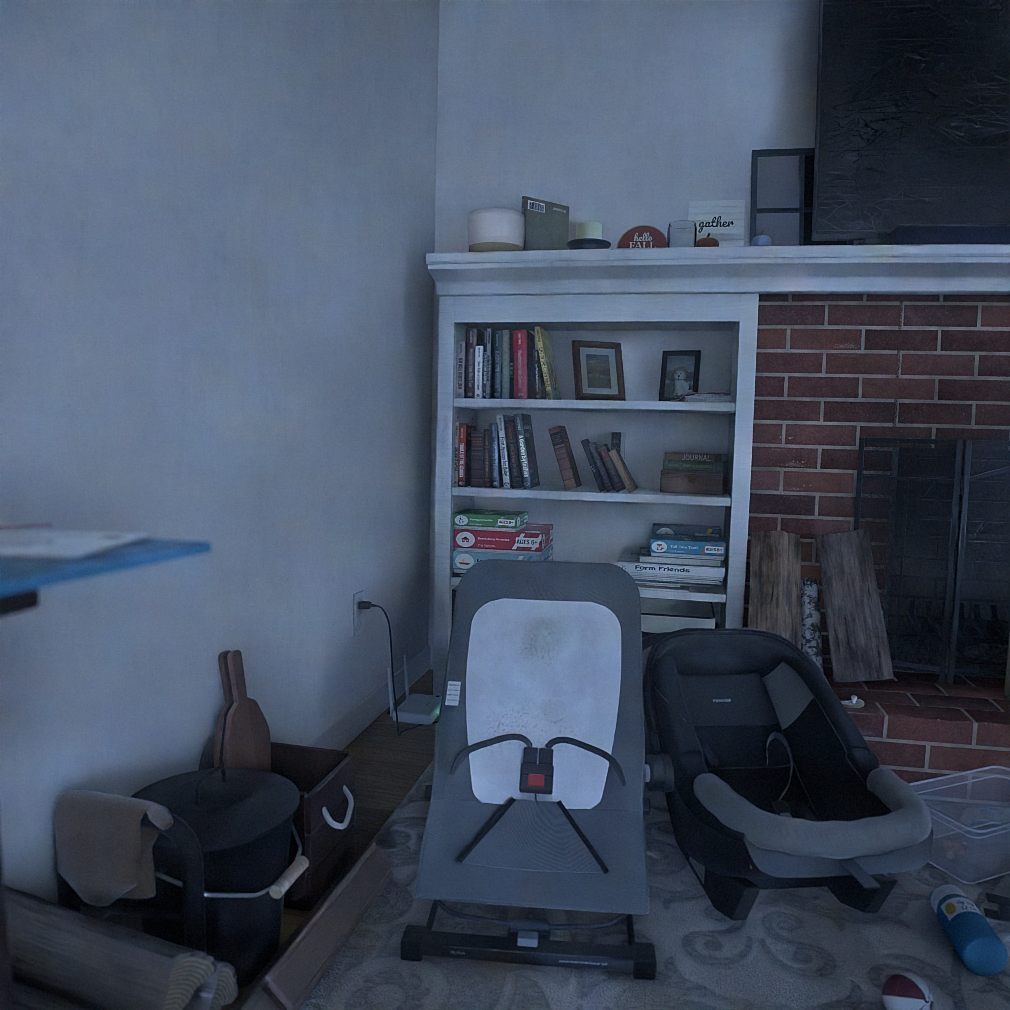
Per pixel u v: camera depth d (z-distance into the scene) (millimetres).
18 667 1031
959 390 2143
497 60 2621
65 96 1061
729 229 2482
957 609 2100
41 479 1060
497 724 1488
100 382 1164
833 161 2264
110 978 880
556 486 2601
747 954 1269
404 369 2478
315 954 1189
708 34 2472
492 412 2706
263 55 1564
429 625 2838
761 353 2248
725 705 1747
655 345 2572
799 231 2417
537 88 2601
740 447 2262
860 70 2227
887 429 2192
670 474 2423
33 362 1037
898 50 2200
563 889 1304
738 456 2265
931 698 1994
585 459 2652
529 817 1380
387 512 2384
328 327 1928
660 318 2280
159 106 1260
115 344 1192
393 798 1829
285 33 1644
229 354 1505
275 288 1665
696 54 2485
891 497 2207
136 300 1234
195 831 1121
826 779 1535
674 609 2607
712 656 1822
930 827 1216
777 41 2430
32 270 1026
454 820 1383
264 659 1686
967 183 2192
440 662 2511
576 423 2648
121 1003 875
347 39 1947
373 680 2325
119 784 1238
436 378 2757
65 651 1116
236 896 1118
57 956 900
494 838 1360
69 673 1124
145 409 1270
